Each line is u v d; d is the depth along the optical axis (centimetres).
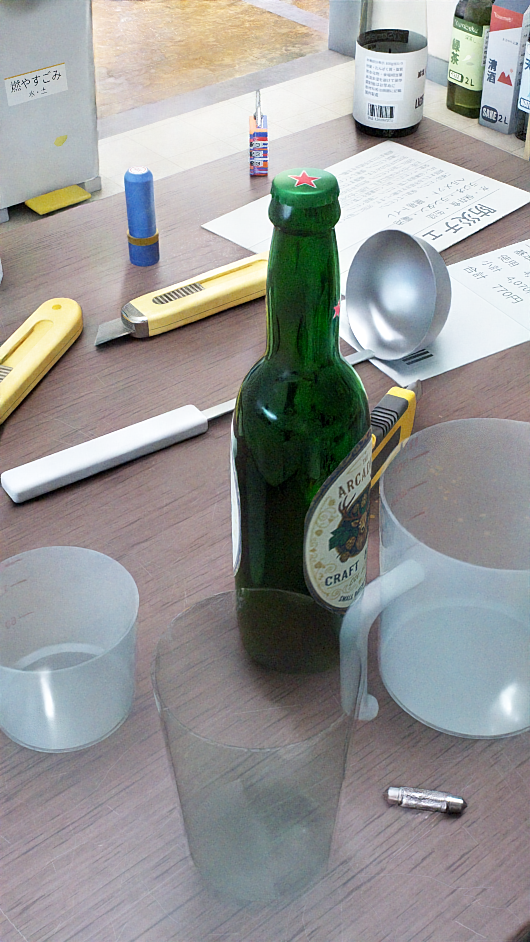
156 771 48.7
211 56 306.7
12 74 219.1
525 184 90.9
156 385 70.2
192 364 71.9
